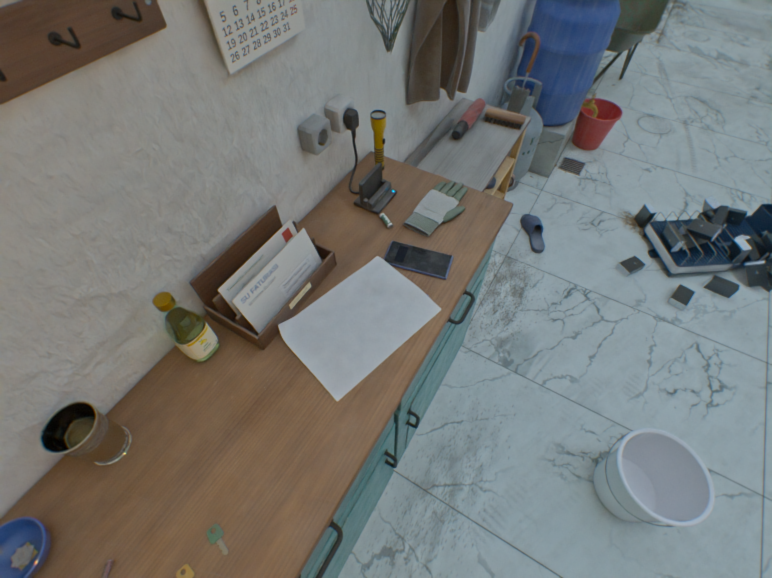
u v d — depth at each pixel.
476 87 1.854
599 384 1.661
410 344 0.815
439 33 1.129
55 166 0.504
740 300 1.909
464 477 1.452
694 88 3.068
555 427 1.557
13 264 0.508
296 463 0.681
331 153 1.035
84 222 0.564
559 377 1.679
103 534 0.621
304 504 0.645
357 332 0.831
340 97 0.940
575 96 2.097
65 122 0.494
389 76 1.130
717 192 2.364
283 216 0.968
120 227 0.614
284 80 0.785
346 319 0.850
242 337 0.822
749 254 1.908
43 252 0.533
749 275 1.925
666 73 3.206
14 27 0.404
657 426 1.559
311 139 0.876
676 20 3.810
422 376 0.987
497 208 1.052
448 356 1.326
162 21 0.524
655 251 2.060
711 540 1.337
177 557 0.603
